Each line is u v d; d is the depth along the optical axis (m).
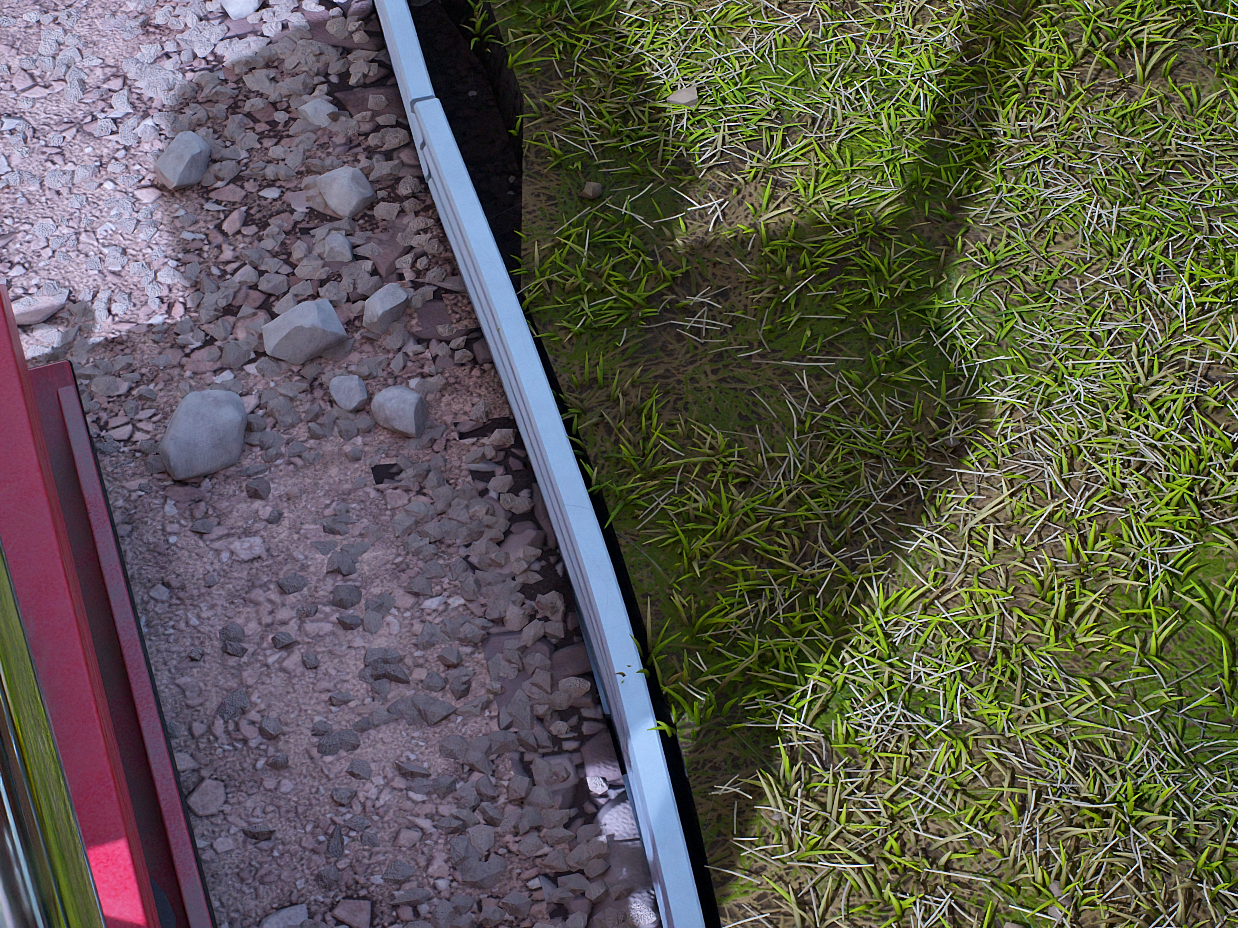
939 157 1.320
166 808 1.124
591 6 1.410
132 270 1.392
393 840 1.157
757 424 1.214
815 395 1.224
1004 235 1.277
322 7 1.515
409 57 1.387
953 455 1.196
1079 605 1.134
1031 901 1.046
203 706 1.208
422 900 1.135
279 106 1.465
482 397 1.318
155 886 1.046
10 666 0.702
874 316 1.253
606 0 1.413
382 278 1.375
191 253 1.399
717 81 1.362
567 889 1.133
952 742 1.093
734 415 1.219
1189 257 1.260
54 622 0.967
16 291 1.389
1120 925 1.027
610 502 1.190
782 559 1.163
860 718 1.107
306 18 1.511
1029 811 1.071
